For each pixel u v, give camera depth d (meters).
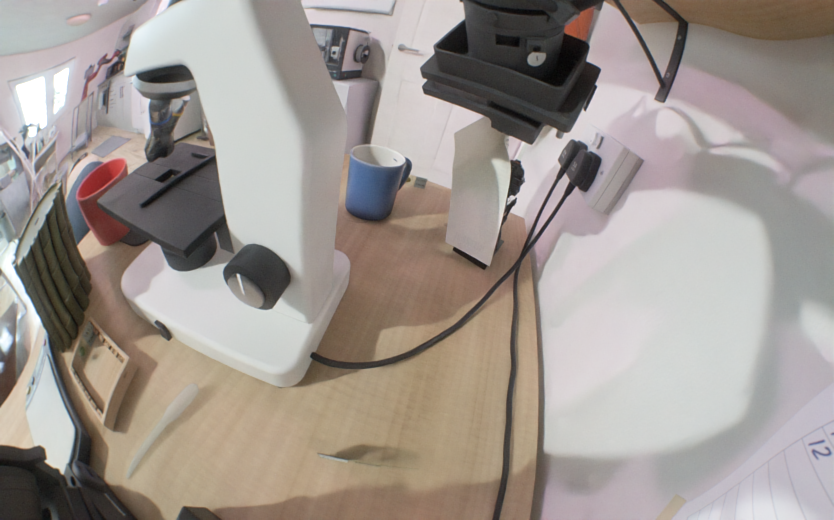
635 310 0.201
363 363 0.230
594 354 0.235
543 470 0.217
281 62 0.093
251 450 0.161
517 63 0.119
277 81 0.095
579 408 0.220
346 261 0.281
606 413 0.182
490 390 0.262
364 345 0.265
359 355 0.255
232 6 0.067
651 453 0.115
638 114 0.259
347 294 0.305
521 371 0.288
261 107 0.102
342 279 0.266
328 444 0.187
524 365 0.295
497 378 0.274
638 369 0.171
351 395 0.224
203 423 0.159
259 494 0.137
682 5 0.075
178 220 0.139
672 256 0.173
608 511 0.113
